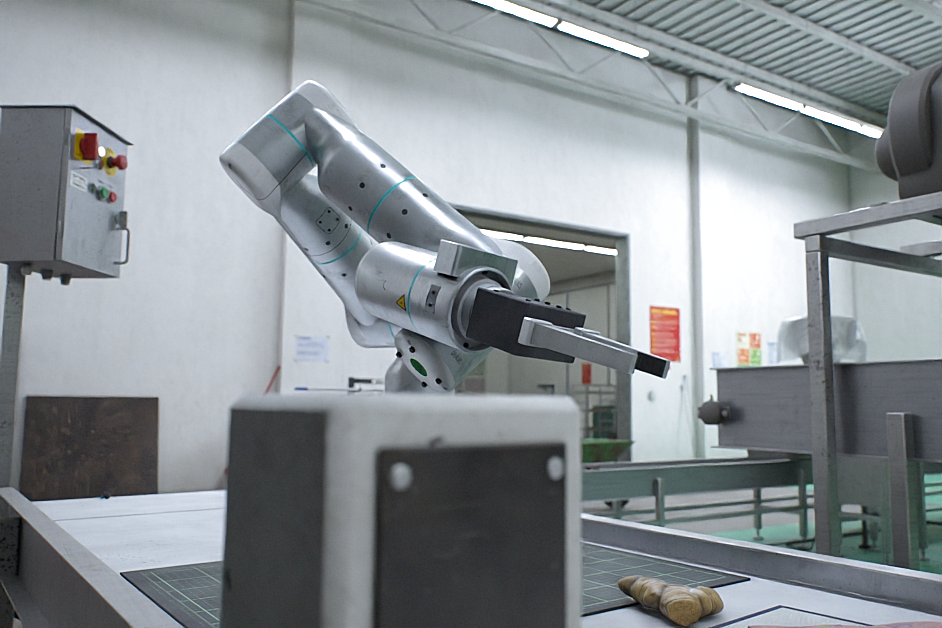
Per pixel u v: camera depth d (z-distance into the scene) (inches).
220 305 308.97
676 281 452.41
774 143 514.53
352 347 338.23
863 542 199.99
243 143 42.13
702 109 468.99
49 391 274.10
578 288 647.17
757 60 450.86
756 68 459.87
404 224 39.94
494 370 716.89
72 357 278.94
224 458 304.79
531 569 11.45
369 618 9.94
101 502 61.41
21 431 268.48
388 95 358.63
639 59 454.06
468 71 384.40
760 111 509.27
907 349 514.46
